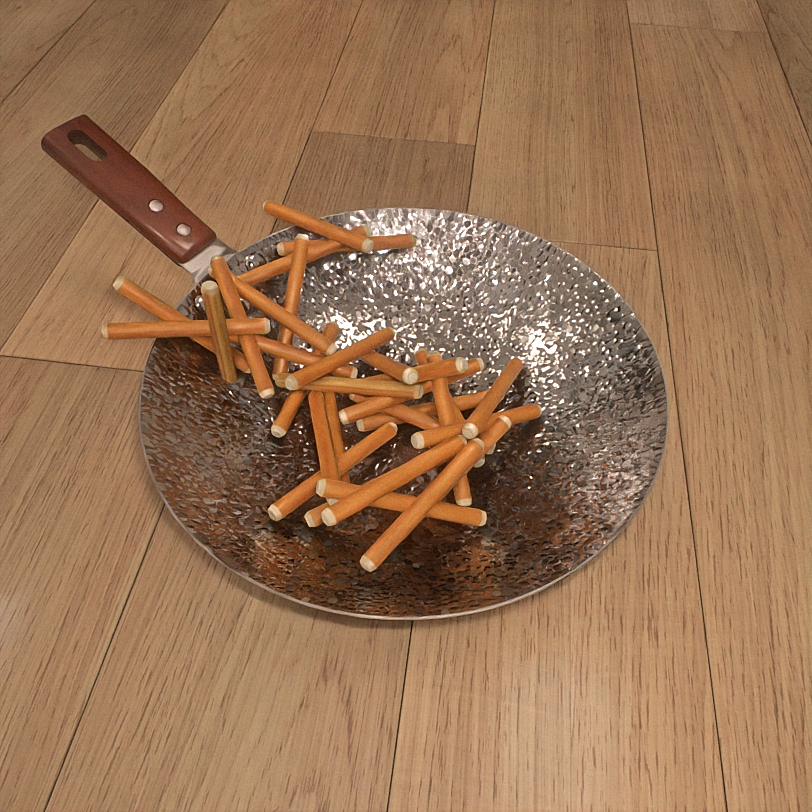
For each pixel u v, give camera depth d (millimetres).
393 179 639
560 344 481
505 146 672
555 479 425
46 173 640
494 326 506
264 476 429
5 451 456
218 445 429
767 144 679
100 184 463
